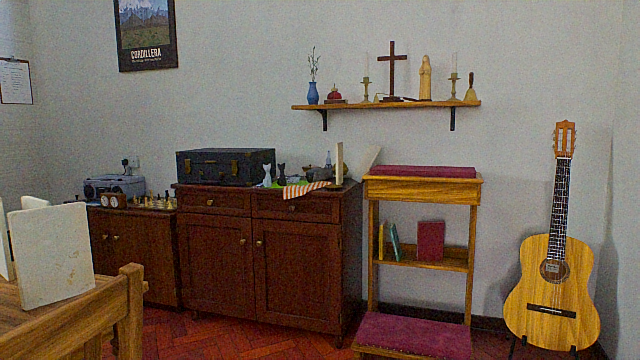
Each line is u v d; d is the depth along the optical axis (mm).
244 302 1996
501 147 1870
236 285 1997
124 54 2522
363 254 2194
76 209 833
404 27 1933
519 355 1796
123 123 2633
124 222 2224
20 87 2744
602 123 1713
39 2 2729
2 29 2611
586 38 1683
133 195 2498
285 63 2174
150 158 2600
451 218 2001
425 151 1993
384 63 1993
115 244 2276
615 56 1657
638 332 1384
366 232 2168
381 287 2189
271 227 1863
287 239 1854
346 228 1826
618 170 1626
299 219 1806
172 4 2338
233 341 1961
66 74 2743
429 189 1733
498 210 1918
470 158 1925
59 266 817
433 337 1678
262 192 1836
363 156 2081
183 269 2087
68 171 2885
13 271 989
